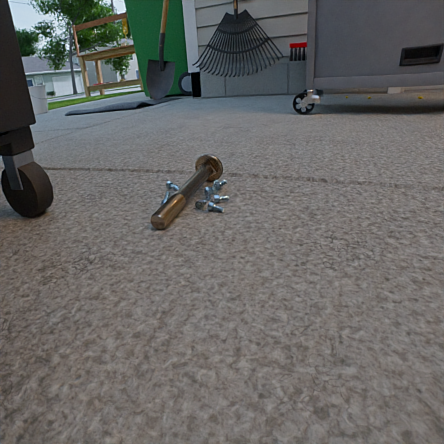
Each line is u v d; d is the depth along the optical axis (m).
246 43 1.717
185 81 2.397
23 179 0.357
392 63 0.807
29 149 0.360
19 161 0.355
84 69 6.092
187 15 1.826
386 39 0.790
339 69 0.877
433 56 0.767
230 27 1.714
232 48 1.814
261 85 1.837
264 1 1.621
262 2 1.628
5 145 0.340
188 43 1.905
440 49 0.743
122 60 26.245
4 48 0.294
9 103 0.309
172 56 2.396
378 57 0.816
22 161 0.359
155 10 2.265
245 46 1.776
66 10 22.289
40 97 2.776
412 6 0.738
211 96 2.008
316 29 0.858
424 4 0.727
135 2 2.296
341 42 0.843
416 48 0.764
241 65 1.838
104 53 5.762
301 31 1.604
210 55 1.840
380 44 0.801
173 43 2.339
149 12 2.292
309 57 0.891
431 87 1.526
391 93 1.530
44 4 21.800
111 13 22.633
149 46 2.433
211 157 0.418
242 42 1.775
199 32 1.854
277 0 1.591
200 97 2.043
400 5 0.747
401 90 1.512
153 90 2.267
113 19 5.348
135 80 5.740
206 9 1.774
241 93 1.913
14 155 0.348
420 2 0.728
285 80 1.763
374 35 0.798
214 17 1.772
